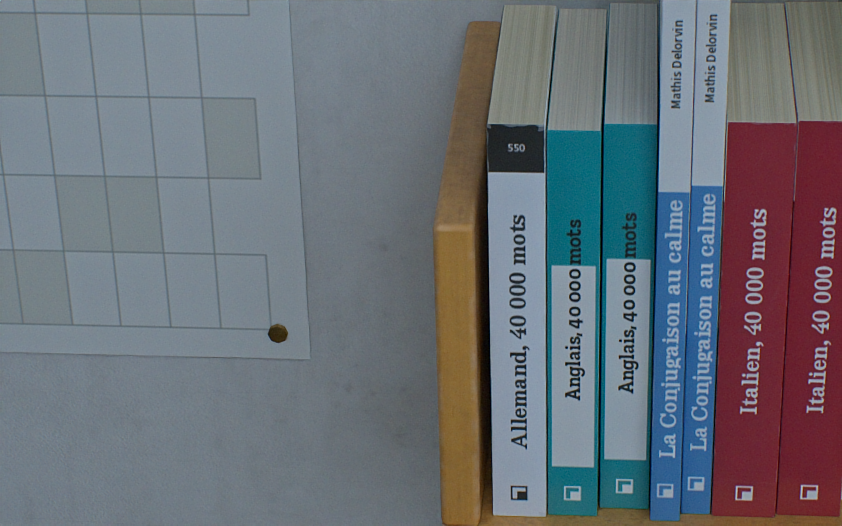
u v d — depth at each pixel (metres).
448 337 0.908
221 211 1.106
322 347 1.142
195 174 1.097
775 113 0.872
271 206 1.102
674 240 0.888
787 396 0.926
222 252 1.117
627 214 0.893
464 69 1.002
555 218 0.890
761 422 0.930
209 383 1.159
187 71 1.071
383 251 1.112
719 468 0.943
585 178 0.881
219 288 1.127
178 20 1.059
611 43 0.936
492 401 0.932
